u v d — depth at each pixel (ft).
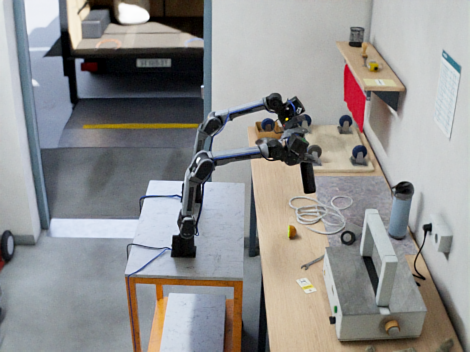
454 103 7.343
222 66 11.843
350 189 10.102
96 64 20.566
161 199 9.550
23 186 12.966
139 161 17.299
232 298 12.230
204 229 8.847
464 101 7.045
